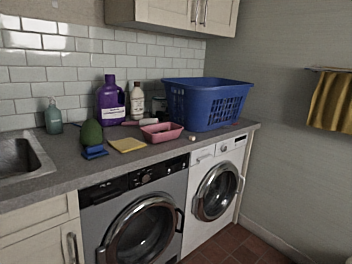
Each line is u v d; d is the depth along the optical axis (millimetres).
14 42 996
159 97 1506
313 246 1432
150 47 1470
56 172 762
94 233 930
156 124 1157
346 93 1111
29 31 1021
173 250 1376
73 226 819
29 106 1104
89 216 889
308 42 1259
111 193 901
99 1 1191
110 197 895
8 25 966
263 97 1518
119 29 1306
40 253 771
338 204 1283
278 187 1546
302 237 1477
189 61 1741
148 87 1550
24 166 1046
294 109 1378
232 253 1570
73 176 746
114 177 914
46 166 790
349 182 1224
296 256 1517
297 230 1495
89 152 873
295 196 1466
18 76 1041
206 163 1347
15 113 1075
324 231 1366
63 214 779
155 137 1029
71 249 842
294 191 1466
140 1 1003
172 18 1144
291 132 1416
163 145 1047
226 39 1660
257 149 1620
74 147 960
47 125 1070
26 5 994
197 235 1526
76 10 1131
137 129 1236
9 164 1013
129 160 881
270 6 1382
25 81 1064
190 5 1198
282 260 1542
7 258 694
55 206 759
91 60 1241
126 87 1435
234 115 1421
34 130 1116
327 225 1347
